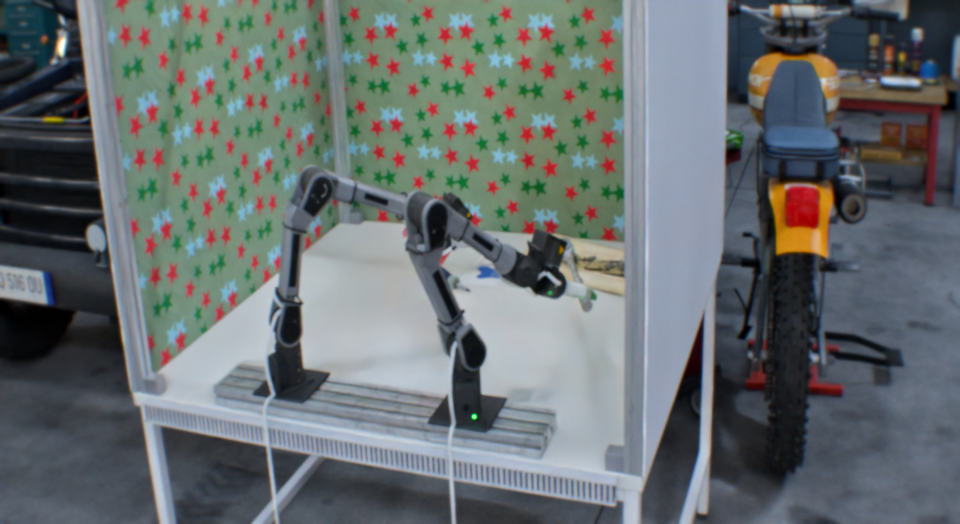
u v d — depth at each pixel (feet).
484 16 10.537
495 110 10.790
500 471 7.202
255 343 9.109
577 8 10.165
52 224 13.015
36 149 12.613
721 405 13.249
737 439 12.505
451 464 7.247
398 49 10.985
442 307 7.135
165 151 8.634
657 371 7.085
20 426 13.773
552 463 7.157
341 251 10.945
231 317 9.627
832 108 12.855
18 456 13.071
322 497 11.986
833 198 10.818
